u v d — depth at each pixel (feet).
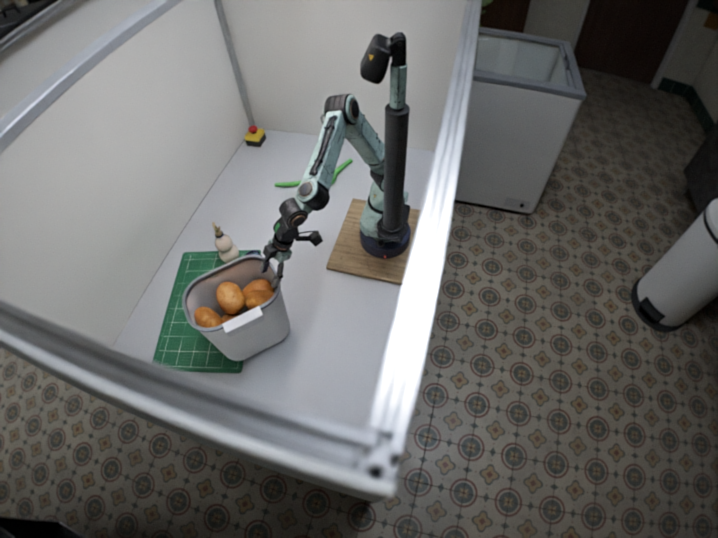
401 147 2.681
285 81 4.836
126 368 0.653
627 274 6.601
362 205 4.557
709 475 4.500
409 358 0.623
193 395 0.621
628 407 5.282
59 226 2.890
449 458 5.172
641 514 4.402
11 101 2.196
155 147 3.817
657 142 8.726
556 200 7.715
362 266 4.073
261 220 4.608
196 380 0.620
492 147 6.381
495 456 5.127
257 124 5.609
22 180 2.457
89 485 5.134
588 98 9.869
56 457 5.372
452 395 5.674
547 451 5.084
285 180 4.972
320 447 0.552
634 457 4.860
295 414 0.581
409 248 4.164
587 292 6.462
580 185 7.931
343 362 3.560
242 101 5.225
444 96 4.388
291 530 4.771
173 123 3.991
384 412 0.577
